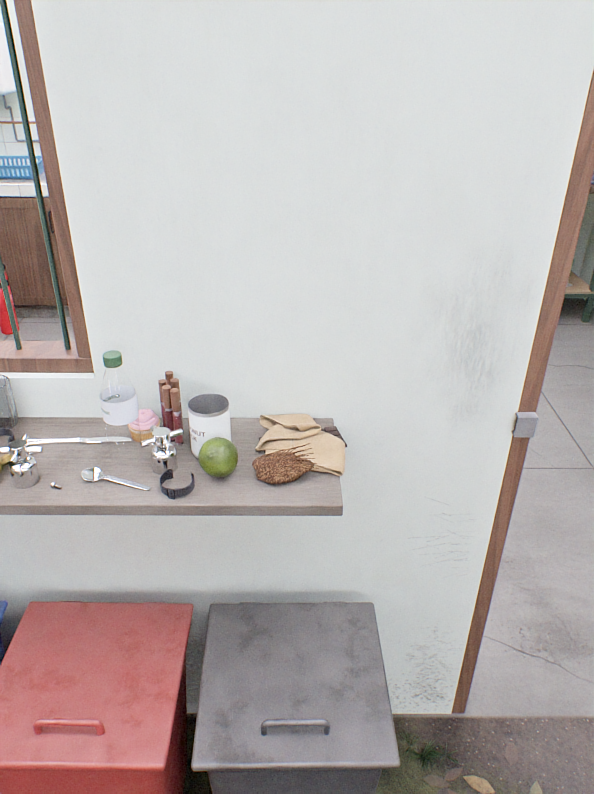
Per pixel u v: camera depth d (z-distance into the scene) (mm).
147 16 969
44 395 1307
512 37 984
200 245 1149
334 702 1293
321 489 1131
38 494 1115
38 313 4245
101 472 1162
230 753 1203
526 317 1221
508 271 1175
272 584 1583
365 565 1551
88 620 1465
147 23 974
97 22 973
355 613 1486
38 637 1424
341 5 962
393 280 1183
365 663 1371
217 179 1091
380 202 1111
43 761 1188
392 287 1190
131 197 1106
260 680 1335
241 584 1583
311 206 1114
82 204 1112
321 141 1060
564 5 963
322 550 1526
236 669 1357
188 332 1236
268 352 1258
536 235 1141
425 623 1656
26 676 1340
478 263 1167
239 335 1239
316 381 1291
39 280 4090
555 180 1093
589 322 4231
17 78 1061
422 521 1480
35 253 4000
